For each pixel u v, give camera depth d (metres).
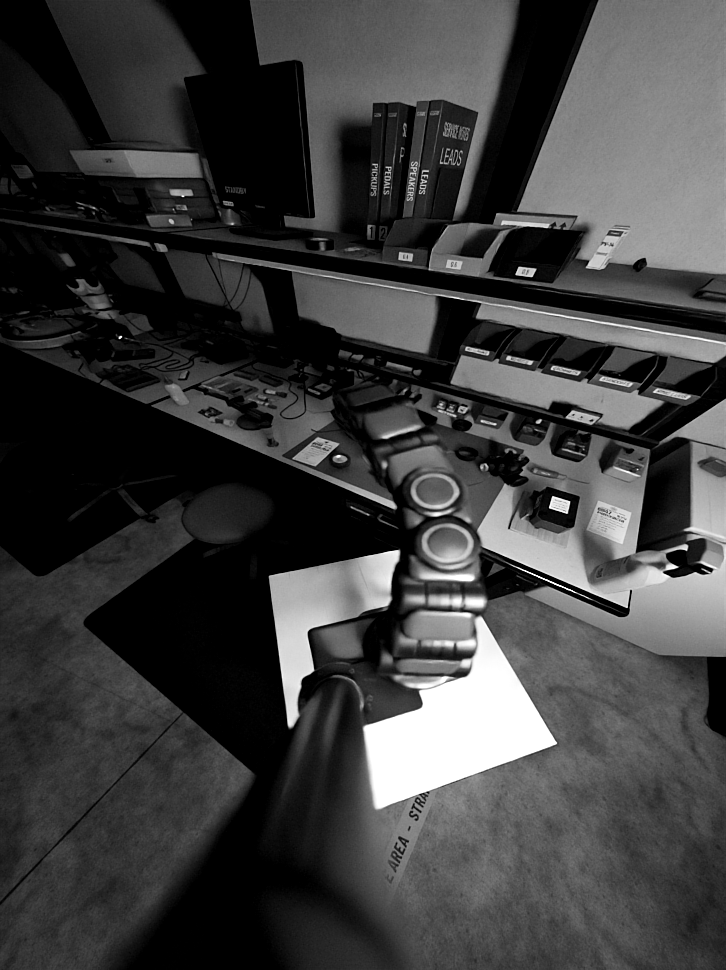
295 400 1.080
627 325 0.493
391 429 0.264
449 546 0.230
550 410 1.141
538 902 0.760
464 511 0.243
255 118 0.609
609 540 0.693
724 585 0.699
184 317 1.566
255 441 0.910
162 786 0.885
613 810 0.875
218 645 1.148
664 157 0.600
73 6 0.870
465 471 0.840
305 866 0.051
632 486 0.819
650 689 1.088
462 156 0.613
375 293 1.111
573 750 0.965
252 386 1.119
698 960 0.709
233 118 0.633
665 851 0.824
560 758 0.951
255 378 1.177
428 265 0.568
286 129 0.591
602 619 1.120
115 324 1.367
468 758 0.431
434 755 0.432
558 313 0.525
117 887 0.759
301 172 0.634
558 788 0.904
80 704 1.014
